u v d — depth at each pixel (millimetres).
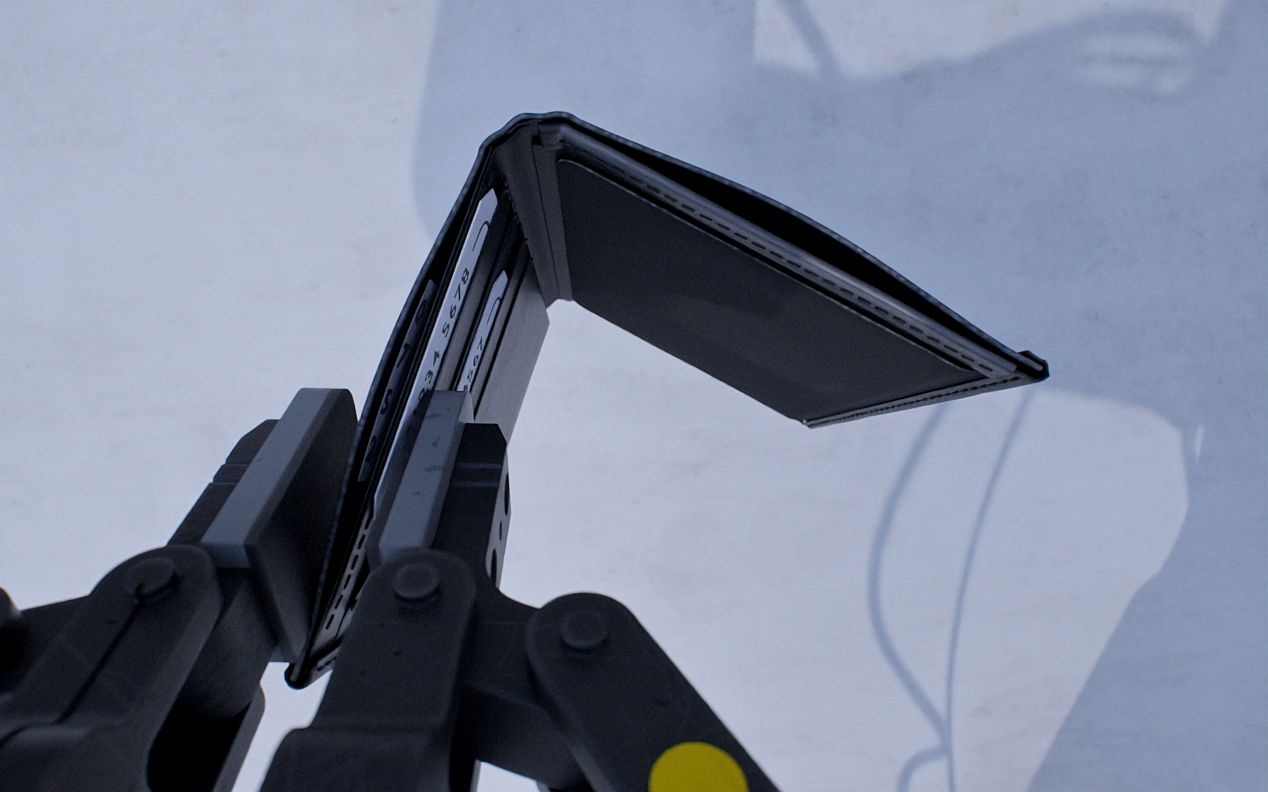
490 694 73
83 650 69
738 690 383
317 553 103
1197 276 367
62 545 380
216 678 80
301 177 367
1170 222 365
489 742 78
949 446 373
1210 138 362
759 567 378
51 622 78
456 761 82
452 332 117
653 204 116
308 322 372
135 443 376
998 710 383
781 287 122
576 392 373
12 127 366
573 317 370
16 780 54
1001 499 375
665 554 378
